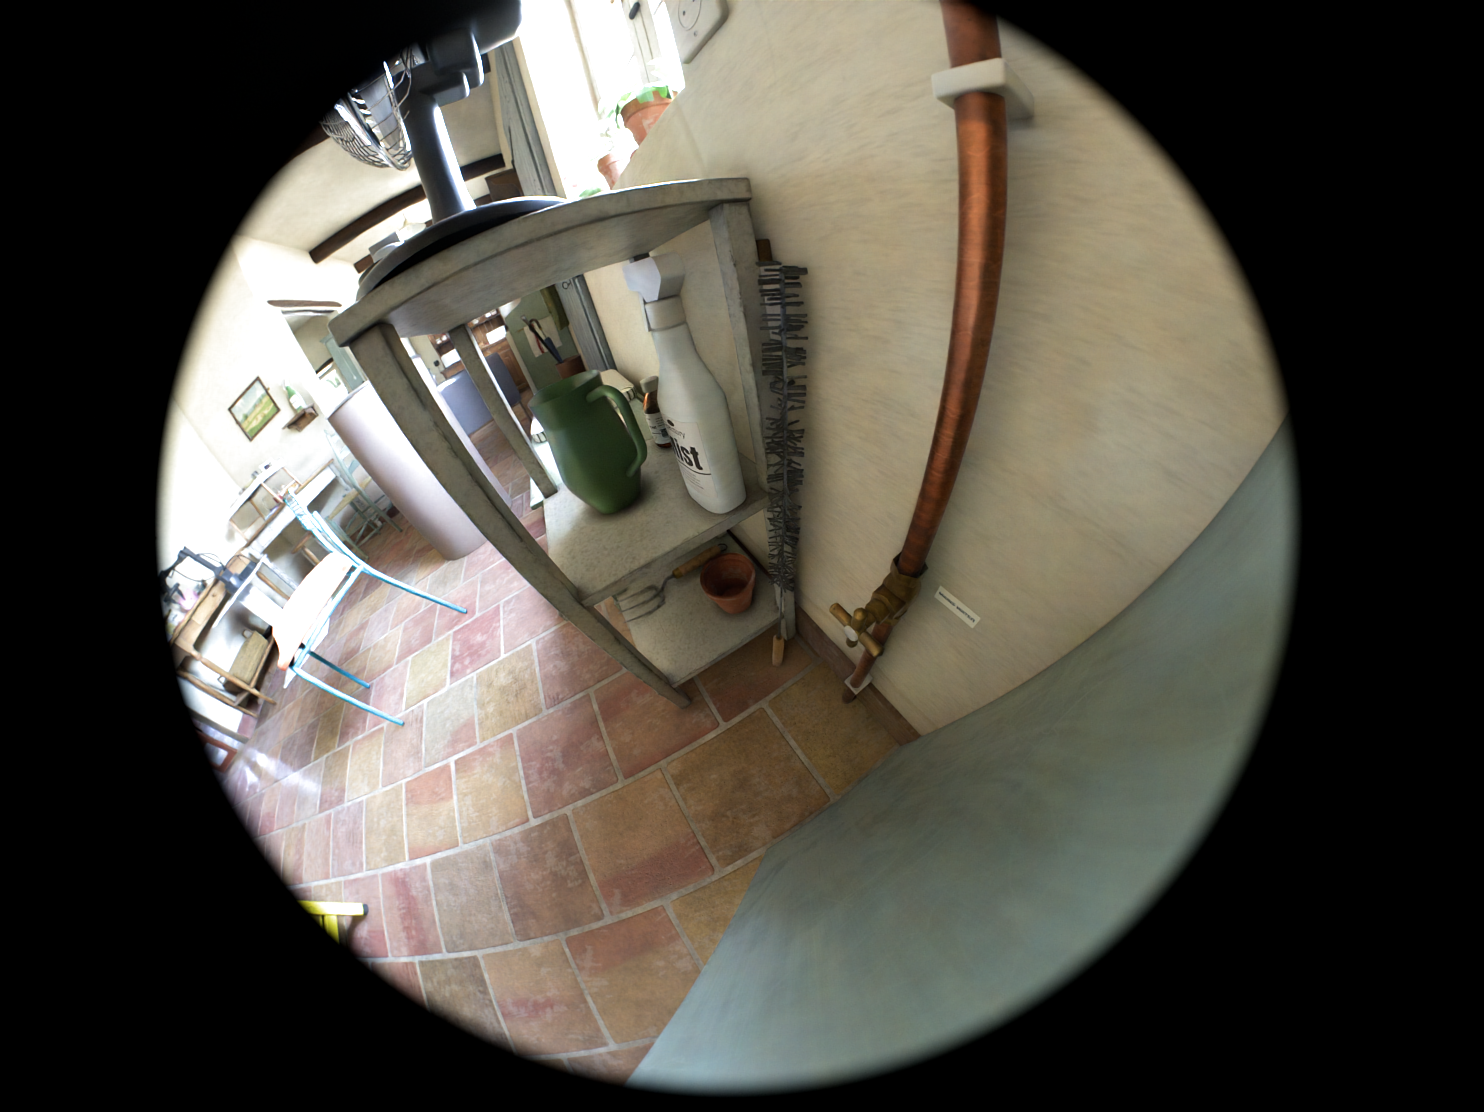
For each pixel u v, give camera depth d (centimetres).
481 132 105.6
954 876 6.7
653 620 66.6
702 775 52.8
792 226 19.4
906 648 36.2
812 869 18.4
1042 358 10.9
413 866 32.7
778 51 8.3
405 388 14.3
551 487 51.1
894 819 17.7
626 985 21.4
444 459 18.3
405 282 10.8
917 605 30.7
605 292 76.9
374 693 72.7
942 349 16.1
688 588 71.3
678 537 37.7
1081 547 12.8
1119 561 10.6
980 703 26.3
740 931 12.4
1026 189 6.6
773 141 14.7
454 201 12.5
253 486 75.3
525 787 52.4
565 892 35.2
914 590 25.4
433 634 91.4
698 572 74.2
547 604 93.4
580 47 29.3
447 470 18.8
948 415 14.6
